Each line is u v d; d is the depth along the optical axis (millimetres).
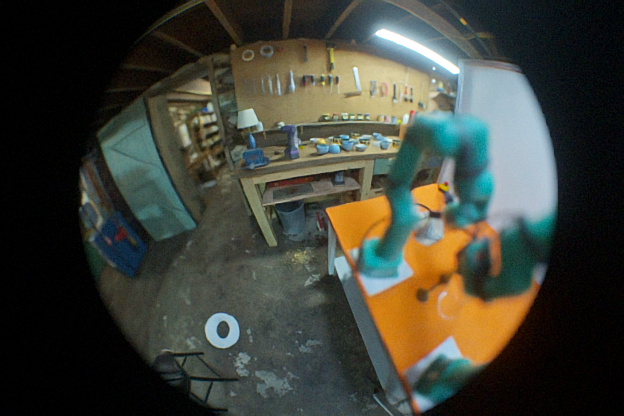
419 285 360
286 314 864
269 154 1147
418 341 210
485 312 170
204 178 2927
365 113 1385
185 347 420
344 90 1201
